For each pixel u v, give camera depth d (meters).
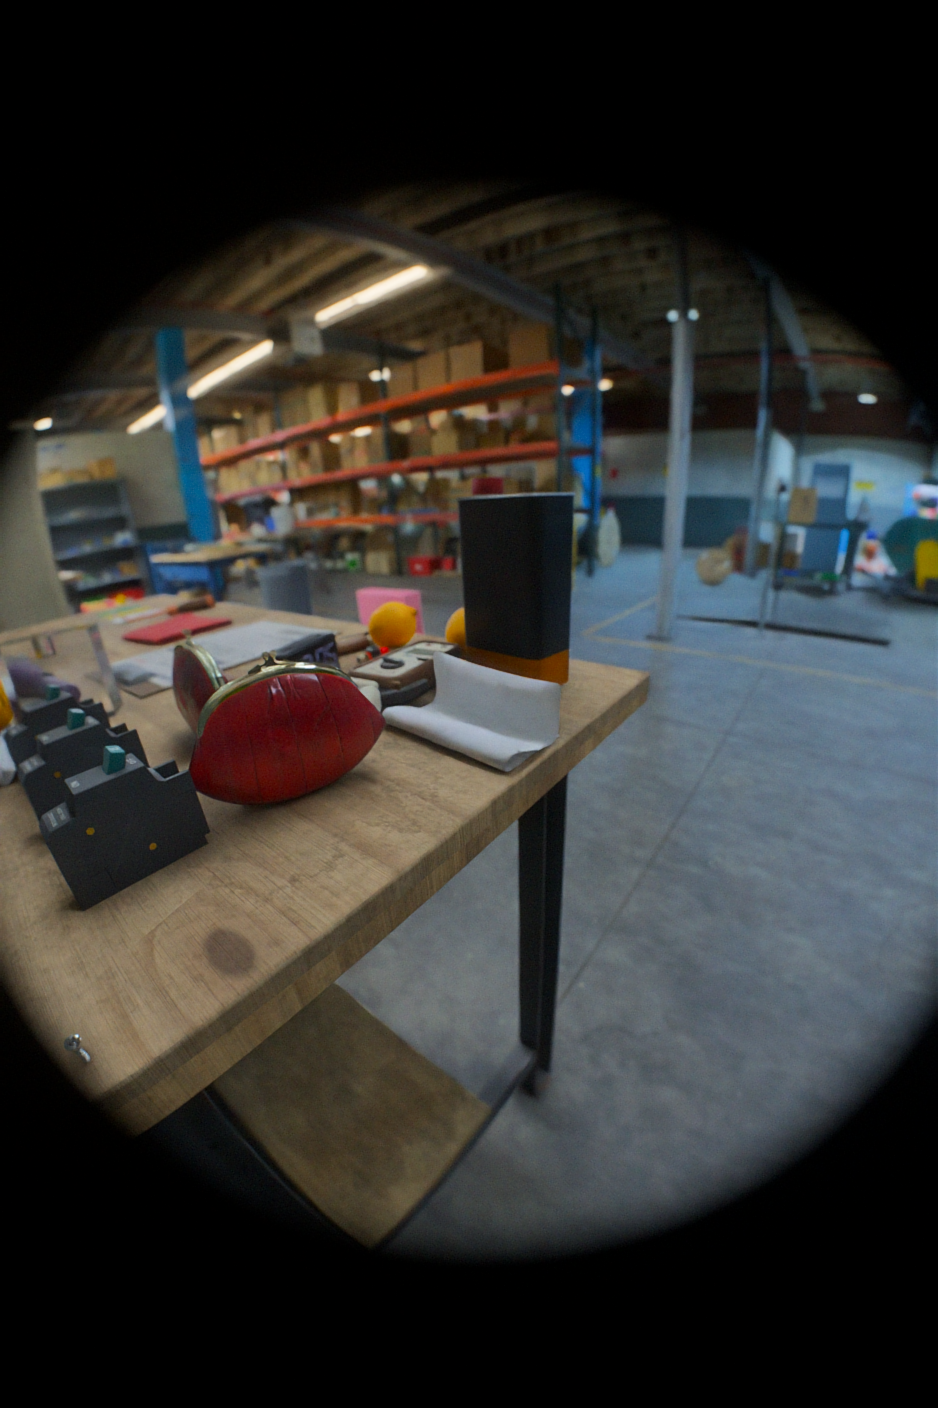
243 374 10.044
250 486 10.131
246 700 0.288
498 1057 0.963
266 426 9.052
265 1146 0.641
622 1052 0.954
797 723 2.337
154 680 0.586
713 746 2.165
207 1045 0.181
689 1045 0.953
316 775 0.325
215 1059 0.185
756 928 1.223
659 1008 1.041
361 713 0.334
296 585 4.038
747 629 4.043
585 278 6.787
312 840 0.288
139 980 0.195
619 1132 0.806
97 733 0.304
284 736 0.302
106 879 0.240
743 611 4.406
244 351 8.845
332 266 5.994
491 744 0.361
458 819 0.301
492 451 6.262
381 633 0.636
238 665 0.633
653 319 8.369
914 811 1.609
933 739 2.095
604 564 7.893
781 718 2.399
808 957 1.118
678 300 2.846
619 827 1.665
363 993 1.117
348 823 0.302
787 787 1.825
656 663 3.283
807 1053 0.894
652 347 10.053
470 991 1.116
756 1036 0.950
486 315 8.017
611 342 9.209
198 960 0.207
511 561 0.447
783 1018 0.979
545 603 0.451
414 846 0.279
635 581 6.563
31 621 1.356
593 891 1.396
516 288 6.613
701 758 2.072
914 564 5.177
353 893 0.246
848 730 2.237
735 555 7.099
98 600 6.023
